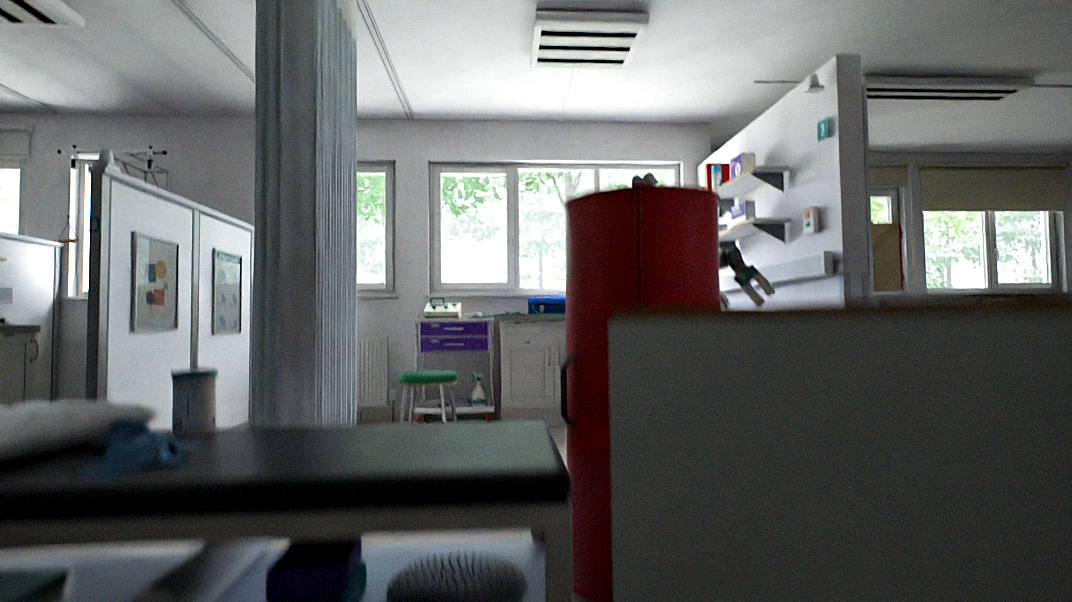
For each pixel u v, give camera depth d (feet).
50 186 15.303
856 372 2.652
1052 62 13.069
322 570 3.935
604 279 5.192
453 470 3.842
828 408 2.716
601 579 5.176
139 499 3.586
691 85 14.020
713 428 3.031
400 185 15.936
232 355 12.041
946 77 13.631
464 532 3.732
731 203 13.704
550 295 15.922
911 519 2.516
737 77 13.602
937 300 2.537
